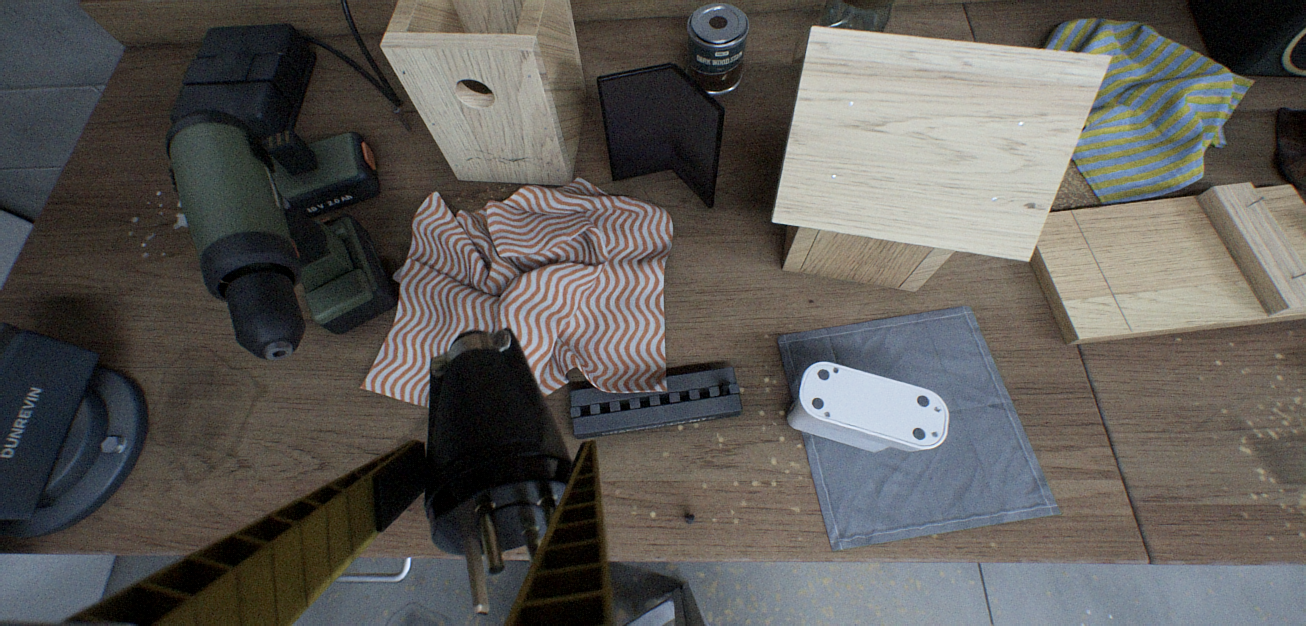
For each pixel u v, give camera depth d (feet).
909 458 1.661
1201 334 1.760
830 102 1.355
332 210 2.152
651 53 2.401
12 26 2.624
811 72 1.340
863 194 1.417
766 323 1.870
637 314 1.900
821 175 1.421
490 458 0.557
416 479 0.621
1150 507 1.572
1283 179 1.962
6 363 1.571
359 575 1.948
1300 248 1.789
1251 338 1.745
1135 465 1.618
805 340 1.832
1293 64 2.040
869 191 1.411
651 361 1.826
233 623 0.366
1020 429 1.675
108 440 1.775
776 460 1.691
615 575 4.246
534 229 1.985
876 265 1.781
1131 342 1.764
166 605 0.346
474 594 0.552
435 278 1.940
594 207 1.944
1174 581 3.992
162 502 1.759
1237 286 1.751
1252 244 1.739
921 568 4.128
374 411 1.835
